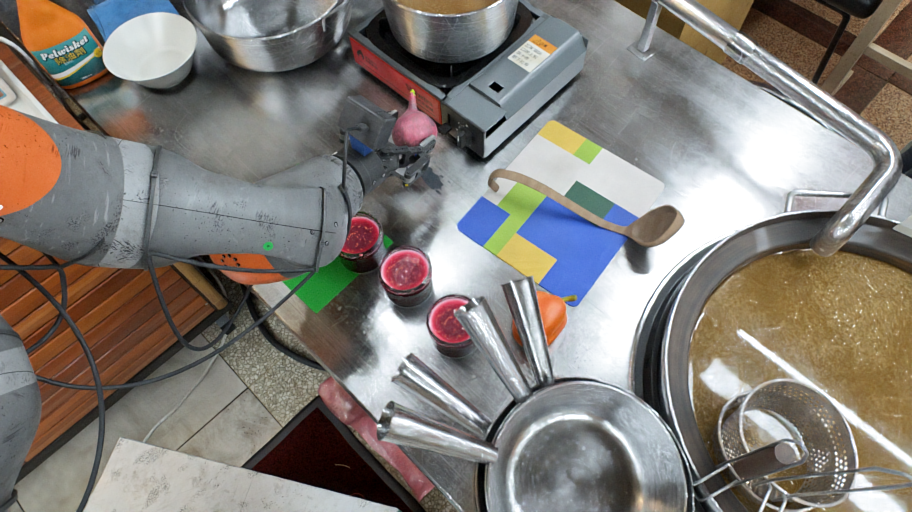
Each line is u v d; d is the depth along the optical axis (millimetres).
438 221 1010
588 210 1013
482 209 1017
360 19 1231
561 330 880
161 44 1181
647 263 969
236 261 741
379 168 873
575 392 742
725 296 899
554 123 1098
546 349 757
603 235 990
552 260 971
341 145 1086
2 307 1121
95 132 614
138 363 1522
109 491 903
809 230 918
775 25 2335
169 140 1097
